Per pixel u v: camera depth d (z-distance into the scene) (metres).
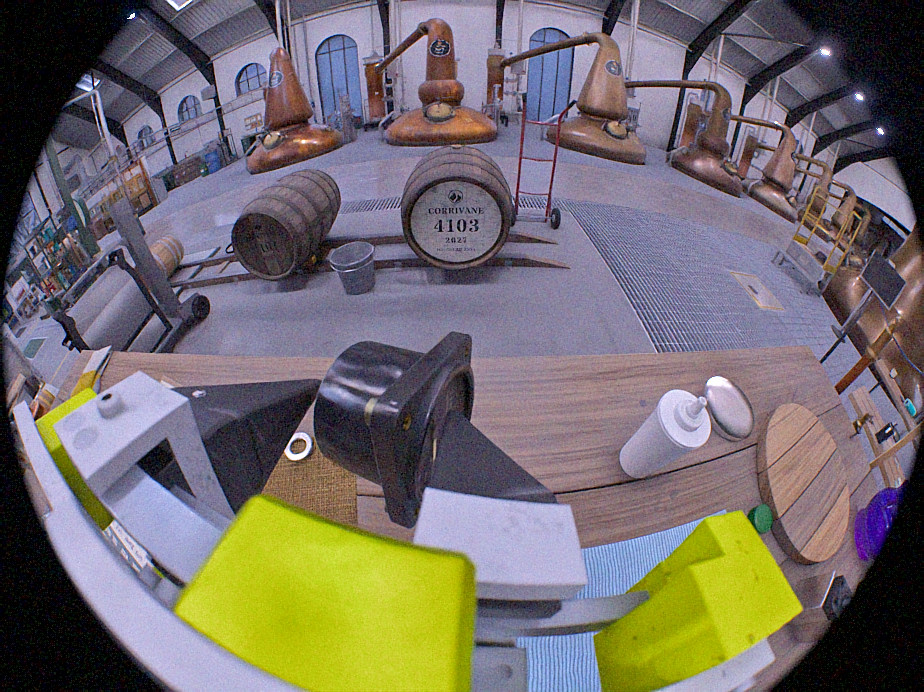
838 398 0.271
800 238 2.292
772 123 4.509
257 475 0.064
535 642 0.149
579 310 1.749
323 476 0.252
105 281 0.833
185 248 2.692
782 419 0.250
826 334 1.667
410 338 1.578
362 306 1.759
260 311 1.743
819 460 0.191
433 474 0.056
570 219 2.694
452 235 1.650
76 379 0.277
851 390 1.137
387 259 1.989
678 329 1.693
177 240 2.060
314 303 1.786
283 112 4.716
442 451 0.068
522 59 5.986
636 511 0.227
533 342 1.565
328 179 1.990
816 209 5.523
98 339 0.803
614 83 4.522
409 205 1.464
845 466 0.179
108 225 5.450
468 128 5.132
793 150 4.321
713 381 0.316
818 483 0.170
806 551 0.120
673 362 0.354
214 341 1.545
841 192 6.567
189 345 1.514
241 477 0.056
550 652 0.141
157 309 1.285
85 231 0.944
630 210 3.071
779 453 0.218
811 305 2.036
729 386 0.309
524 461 0.272
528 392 0.327
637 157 5.272
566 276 1.994
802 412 0.250
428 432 0.105
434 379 0.091
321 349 1.517
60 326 1.711
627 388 0.328
